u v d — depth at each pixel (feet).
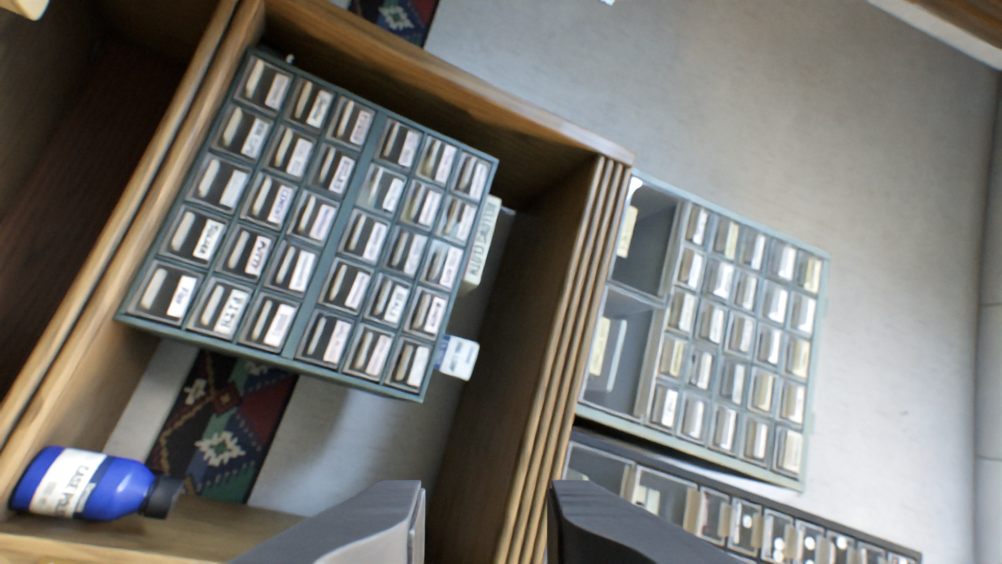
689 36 3.907
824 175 4.087
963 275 4.327
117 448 2.446
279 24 2.135
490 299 2.972
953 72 4.682
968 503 3.934
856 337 3.911
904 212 4.263
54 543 1.552
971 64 4.760
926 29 3.039
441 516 2.494
